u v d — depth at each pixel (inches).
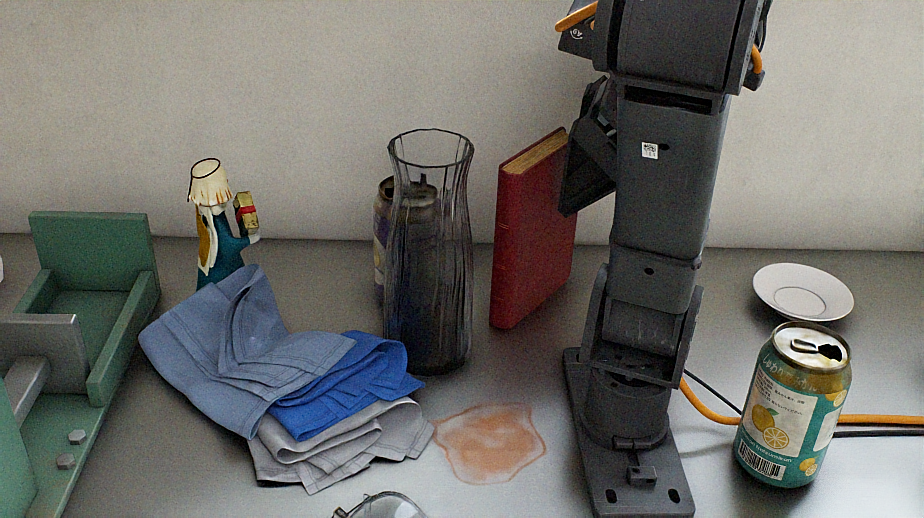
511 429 28.71
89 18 32.47
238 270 30.94
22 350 27.66
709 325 33.67
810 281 35.60
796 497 26.77
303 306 33.72
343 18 32.66
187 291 34.24
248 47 33.19
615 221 23.60
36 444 27.00
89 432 27.49
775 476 26.44
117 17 32.47
